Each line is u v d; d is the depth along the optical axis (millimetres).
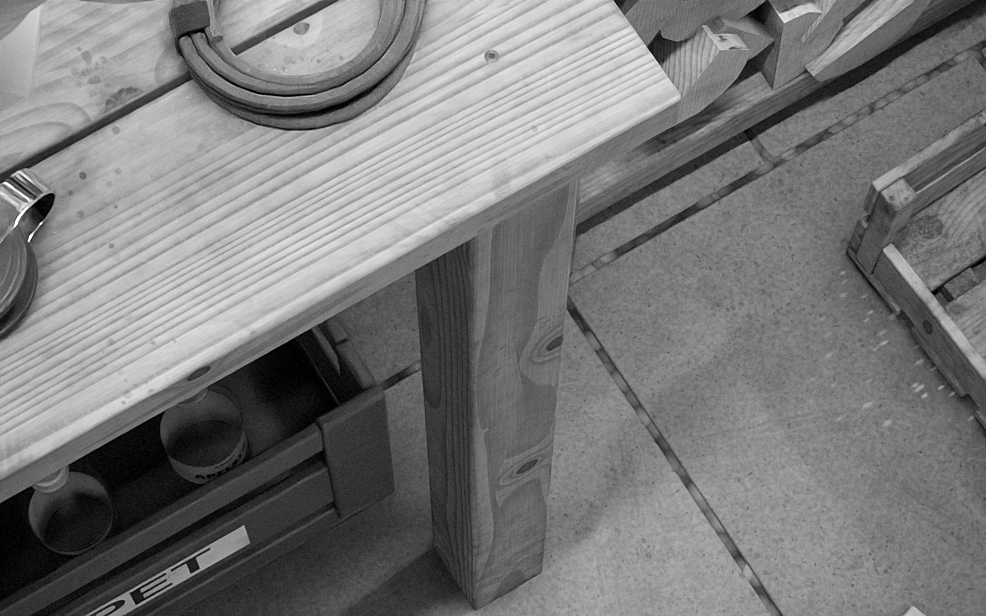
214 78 1092
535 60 1115
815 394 1984
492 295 1295
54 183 1095
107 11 1123
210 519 1937
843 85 2075
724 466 1964
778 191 2042
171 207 1091
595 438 1972
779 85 1969
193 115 1106
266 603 1927
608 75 1112
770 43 1900
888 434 1973
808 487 1958
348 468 1829
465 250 1229
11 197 1059
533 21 1121
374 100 1102
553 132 1103
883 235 1913
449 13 1122
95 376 1065
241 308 1075
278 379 1975
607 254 2026
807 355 1995
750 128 2063
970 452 1968
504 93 1109
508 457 1586
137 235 1086
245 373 1977
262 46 1117
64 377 1065
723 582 1933
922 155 1881
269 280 1079
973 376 1914
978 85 2075
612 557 1940
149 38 1118
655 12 1691
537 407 1523
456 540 1801
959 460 1966
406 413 1978
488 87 1110
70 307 1075
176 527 1726
